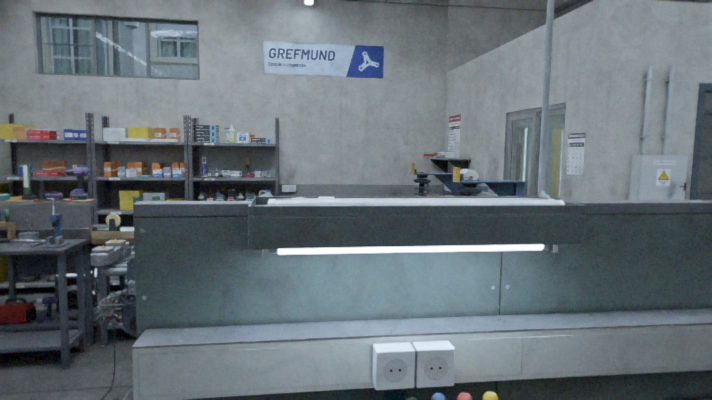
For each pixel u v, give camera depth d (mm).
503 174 4662
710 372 1313
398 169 6348
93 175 5369
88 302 4029
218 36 5870
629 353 1158
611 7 3263
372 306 1159
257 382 1035
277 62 5994
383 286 1159
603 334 1143
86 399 3179
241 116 5998
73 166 5604
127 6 5695
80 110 5729
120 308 2683
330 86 6119
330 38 6062
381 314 1165
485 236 950
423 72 6273
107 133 5562
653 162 3307
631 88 3341
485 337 1102
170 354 1002
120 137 5585
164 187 5947
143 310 1084
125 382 3411
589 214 1222
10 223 3741
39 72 5702
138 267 1073
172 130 5613
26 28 5568
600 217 1223
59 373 3542
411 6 6170
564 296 1230
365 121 6225
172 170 5656
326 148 6186
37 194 5751
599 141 3345
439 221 933
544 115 1199
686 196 3481
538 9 6390
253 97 5997
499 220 951
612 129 3350
